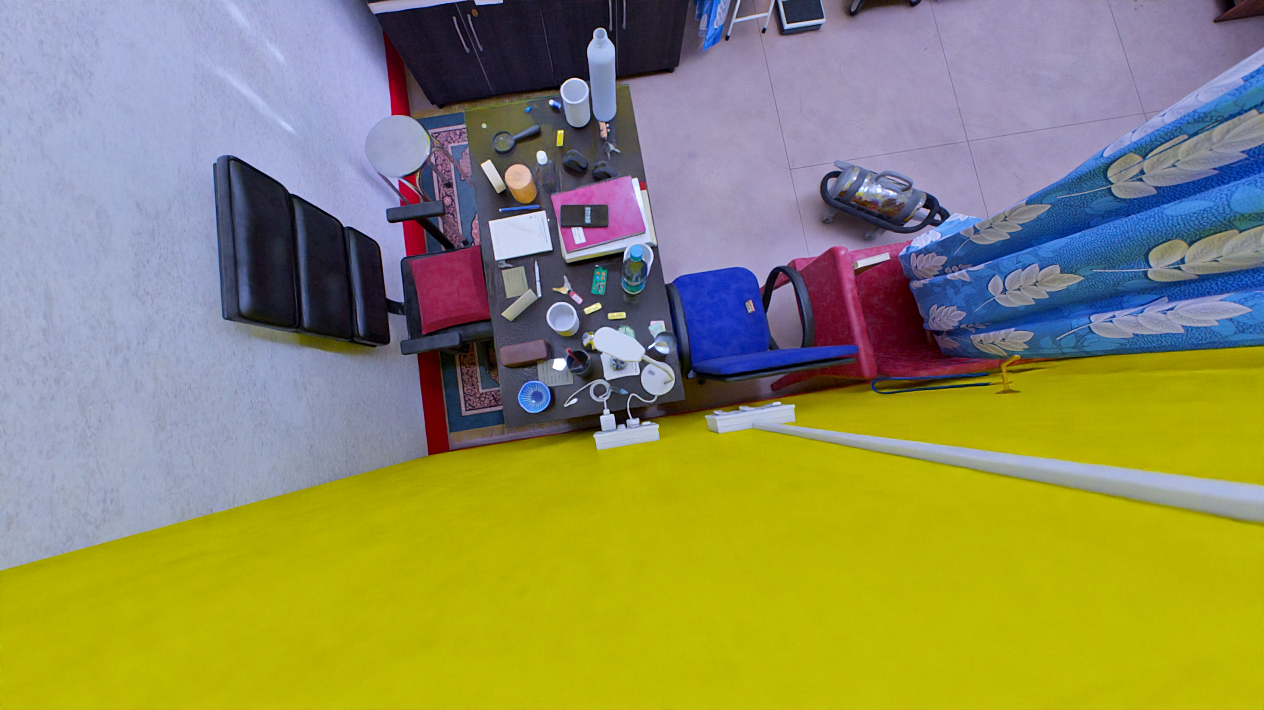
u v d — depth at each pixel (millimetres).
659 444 663
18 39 564
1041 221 651
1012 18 1887
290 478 892
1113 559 132
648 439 729
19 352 516
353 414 1135
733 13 1771
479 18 1463
